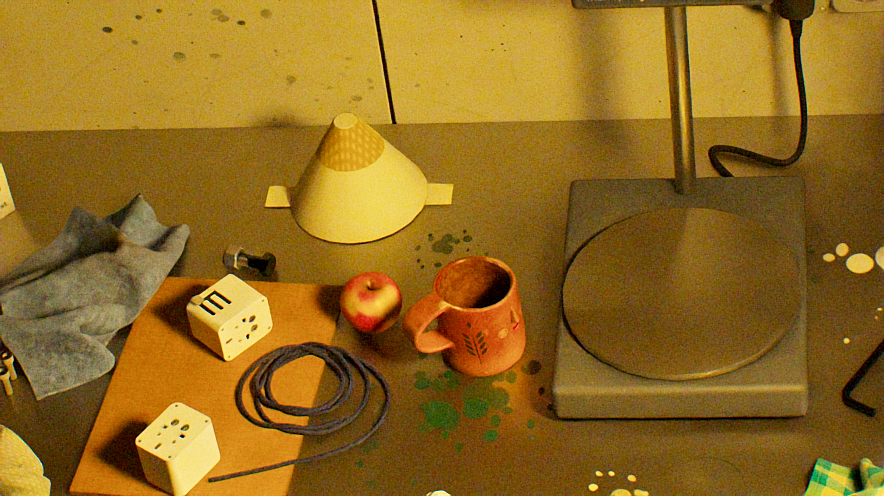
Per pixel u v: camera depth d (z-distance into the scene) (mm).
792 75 2486
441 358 2296
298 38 2542
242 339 2325
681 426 2183
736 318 2199
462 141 2547
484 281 2294
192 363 2330
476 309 2214
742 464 2135
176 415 2202
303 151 2570
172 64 2588
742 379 2151
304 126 2603
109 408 2296
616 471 2151
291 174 2542
